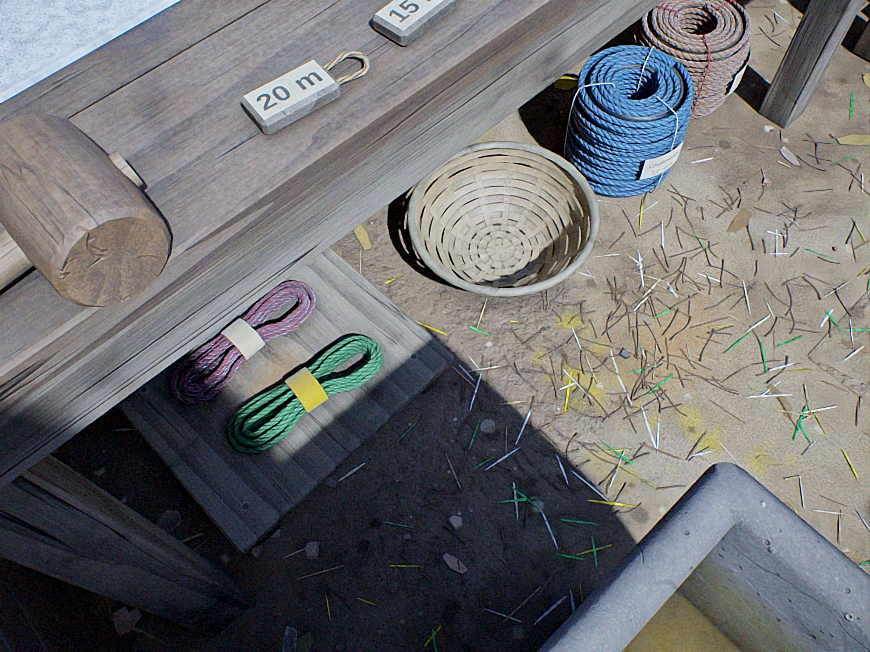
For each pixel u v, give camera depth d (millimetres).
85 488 692
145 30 557
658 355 1316
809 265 1397
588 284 1393
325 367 1203
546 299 1381
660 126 1313
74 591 1099
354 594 1136
